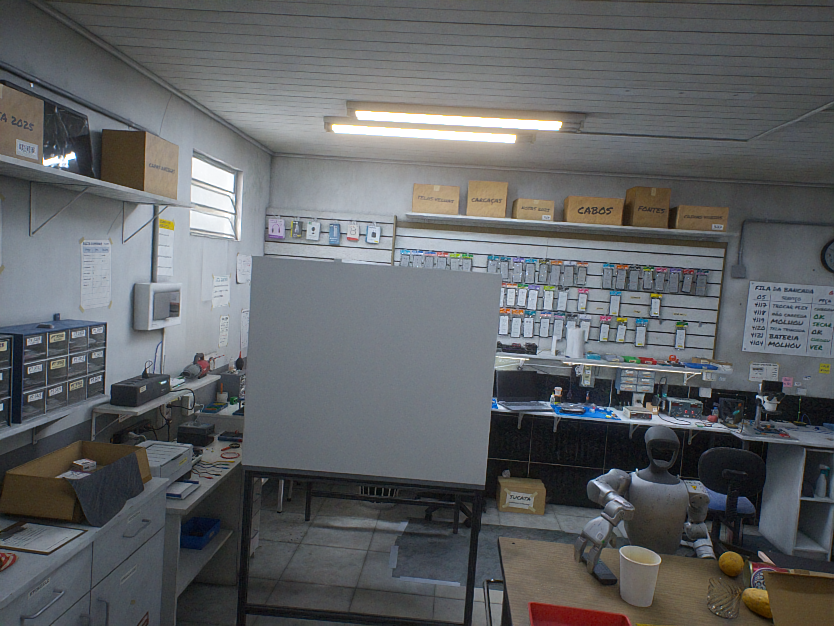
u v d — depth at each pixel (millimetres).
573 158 4134
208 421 3673
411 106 3062
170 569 2543
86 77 2424
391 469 2647
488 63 2395
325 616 2728
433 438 2629
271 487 4730
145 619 2363
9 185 2061
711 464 3806
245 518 2714
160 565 2451
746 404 4636
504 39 2141
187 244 3412
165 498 2443
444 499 4404
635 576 1729
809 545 4203
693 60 2225
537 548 2053
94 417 2644
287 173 4767
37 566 1729
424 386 2613
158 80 2926
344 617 2724
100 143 2543
